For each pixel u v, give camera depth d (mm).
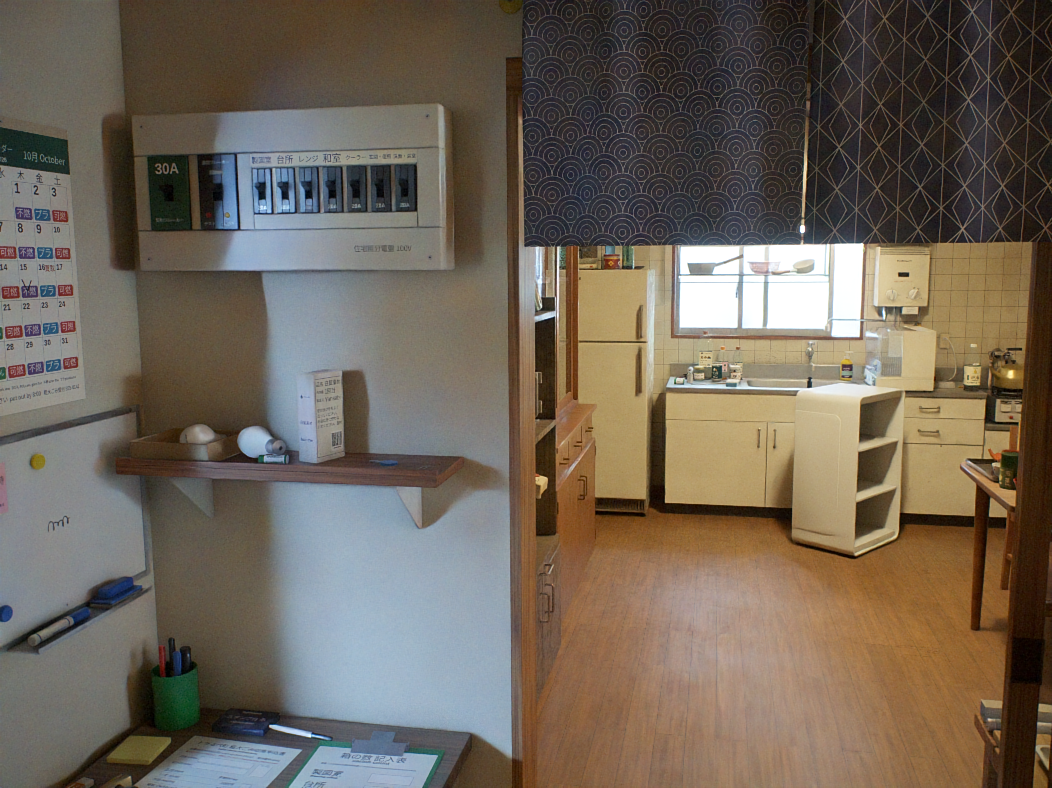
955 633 3958
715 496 5765
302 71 1608
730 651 3785
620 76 1432
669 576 4701
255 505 1734
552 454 3611
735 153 1410
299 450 1604
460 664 1696
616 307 5608
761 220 1431
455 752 1629
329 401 1605
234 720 1720
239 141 1566
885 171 1391
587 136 1463
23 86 1435
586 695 3404
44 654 1506
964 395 5395
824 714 3252
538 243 1504
